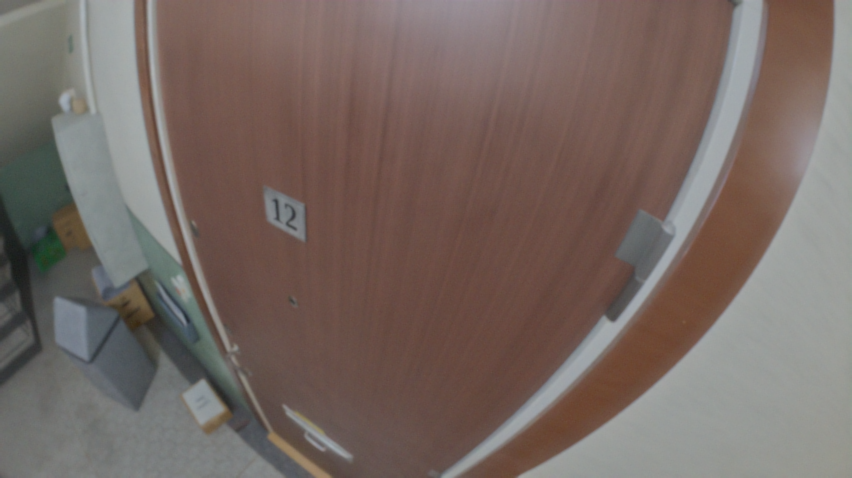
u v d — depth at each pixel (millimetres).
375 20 226
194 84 411
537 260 256
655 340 192
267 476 1376
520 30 174
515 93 201
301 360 664
